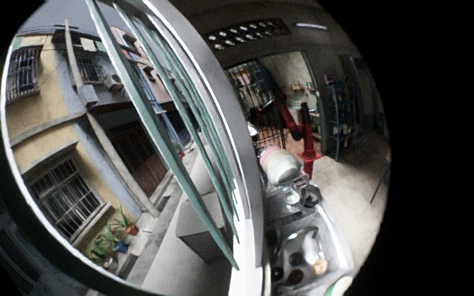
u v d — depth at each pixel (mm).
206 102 261
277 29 633
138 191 2341
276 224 555
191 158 5082
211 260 1096
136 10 141
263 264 221
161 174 4261
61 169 1483
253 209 109
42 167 1126
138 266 1432
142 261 1523
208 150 4951
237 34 974
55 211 1142
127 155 3132
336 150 940
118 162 2119
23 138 748
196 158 4802
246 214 390
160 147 107
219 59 1289
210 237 860
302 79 1487
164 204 3137
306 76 1277
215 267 1055
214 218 881
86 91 1537
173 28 52
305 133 759
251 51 1060
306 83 1371
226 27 950
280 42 759
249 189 100
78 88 1529
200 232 817
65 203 1378
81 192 1720
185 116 194
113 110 2931
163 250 1638
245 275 210
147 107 93
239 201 536
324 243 229
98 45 1831
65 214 1273
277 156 541
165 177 4236
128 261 1651
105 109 2300
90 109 1680
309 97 1572
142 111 95
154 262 1447
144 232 2247
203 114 386
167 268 1280
